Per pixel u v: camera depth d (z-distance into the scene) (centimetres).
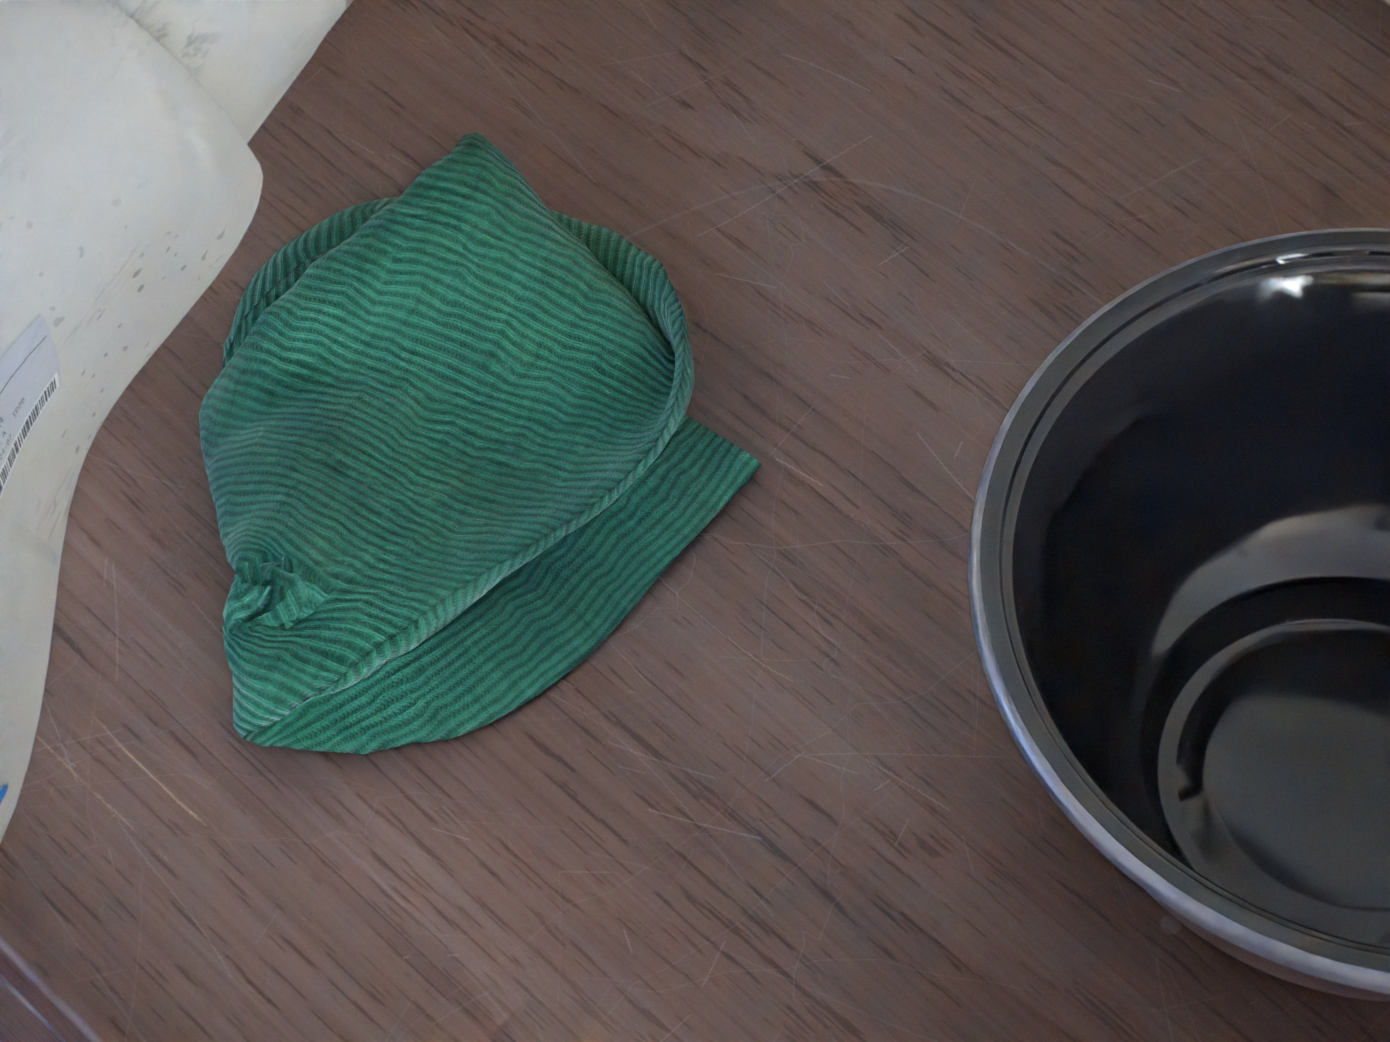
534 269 75.1
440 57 82.2
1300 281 69.9
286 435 73.4
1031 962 69.2
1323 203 80.3
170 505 74.9
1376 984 60.7
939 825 70.9
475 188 75.0
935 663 73.1
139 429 76.0
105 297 47.3
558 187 80.1
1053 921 69.7
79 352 47.6
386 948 69.1
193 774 71.2
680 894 69.9
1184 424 70.8
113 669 72.5
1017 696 63.6
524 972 68.8
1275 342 70.4
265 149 80.5
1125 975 69.1
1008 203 80.1
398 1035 68.0
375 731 71.4
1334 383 71.5
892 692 72.7
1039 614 66.6
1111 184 80.5
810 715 72.3
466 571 71.6
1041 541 67.2
